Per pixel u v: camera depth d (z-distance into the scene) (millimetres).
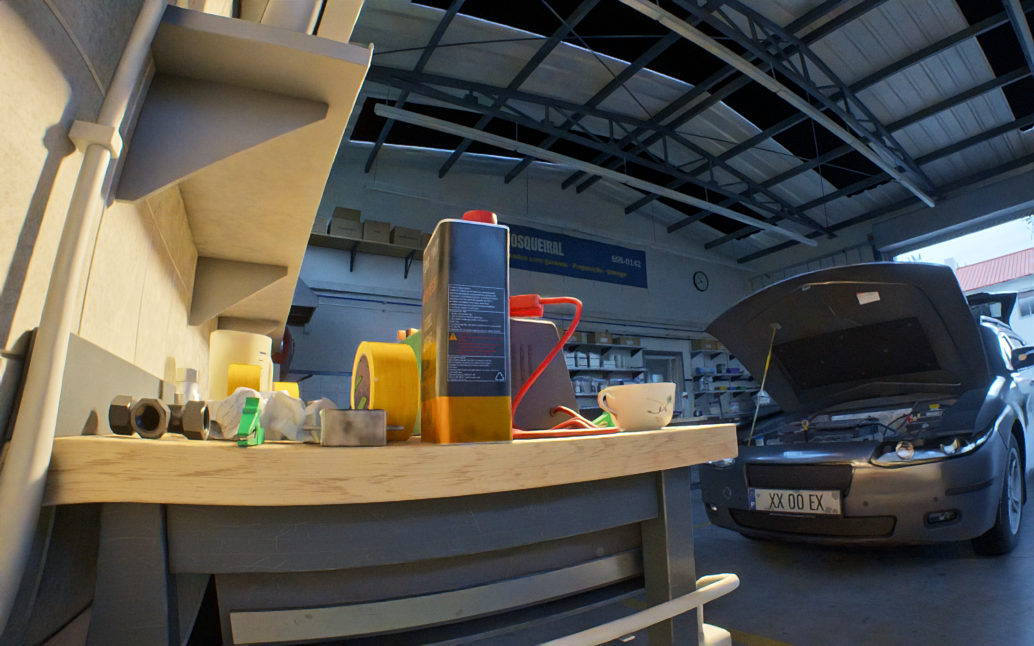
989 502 1774
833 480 2130
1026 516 2429
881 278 2447
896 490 1920
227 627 304
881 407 3089
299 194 635
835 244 9128
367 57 415
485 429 396
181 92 360
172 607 255
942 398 2742
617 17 4439
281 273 904
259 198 628
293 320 3727
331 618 355
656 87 5833
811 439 2782
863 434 2581
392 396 453
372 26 3870
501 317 426
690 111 6392
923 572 2037
